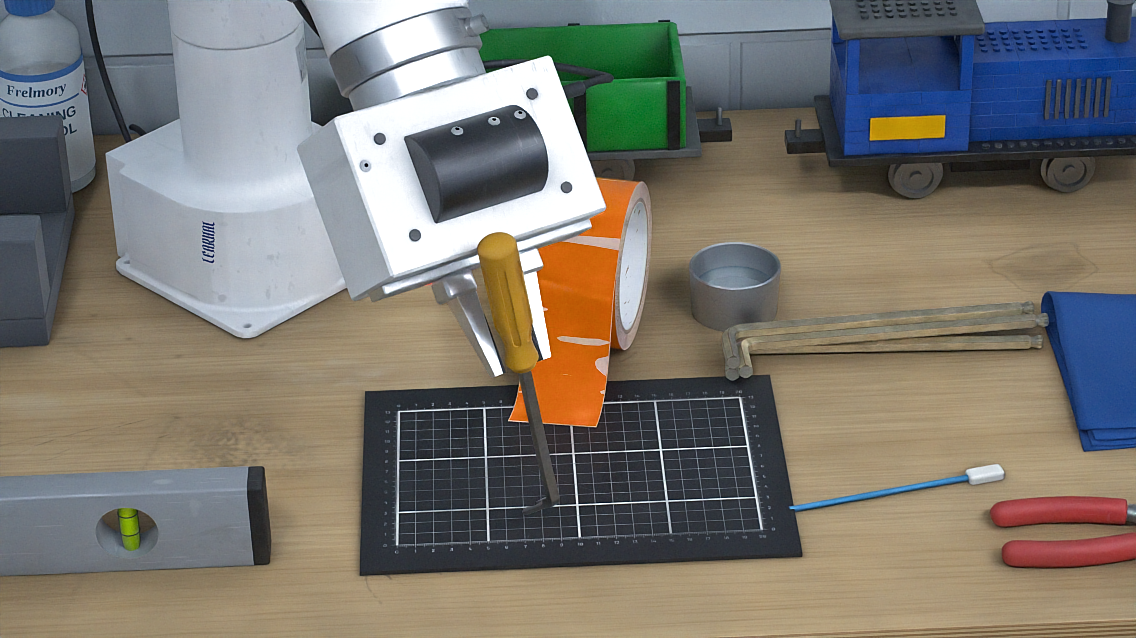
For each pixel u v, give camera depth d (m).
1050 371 1.730
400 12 1.467
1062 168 1.896
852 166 1.944
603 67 1.933
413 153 1.456
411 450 1.669
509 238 1.446
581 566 1.578
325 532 1.609
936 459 1.656
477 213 1.470
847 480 1.640
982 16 1.997
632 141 1.875
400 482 1.642
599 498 1.625
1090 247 1.850
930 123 1.856
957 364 1.739
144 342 1.777
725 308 1.764
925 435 1.676
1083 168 1.897
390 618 1.543
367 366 1.750
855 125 1.855
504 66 1.557
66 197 1.874
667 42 1.925
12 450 1.682
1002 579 1.561
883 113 1.852
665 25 1.920
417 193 1.458
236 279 1.783
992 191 1.912
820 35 1.999
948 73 1.865
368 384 1.733
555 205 1.489
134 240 1.822
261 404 1.717
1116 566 1.568
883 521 1.607
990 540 1.590
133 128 2.007
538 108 1.497
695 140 1.888
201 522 1.567
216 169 1.770
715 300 1.763
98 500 1.556
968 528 1.600
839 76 1.873
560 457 1.660
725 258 1.804
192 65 1.738
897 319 1.743
